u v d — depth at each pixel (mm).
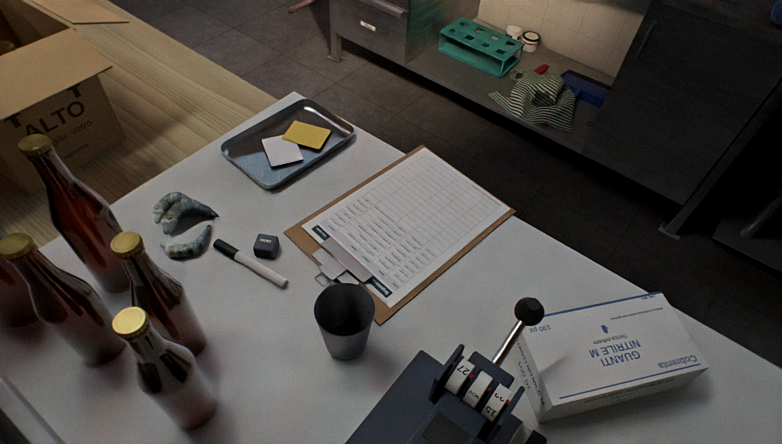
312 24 2940
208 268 750
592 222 2100
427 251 799
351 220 827
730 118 1652
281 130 961
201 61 1172
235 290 730
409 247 801
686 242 2071
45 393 614
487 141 2381
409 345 696
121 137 974
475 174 2229
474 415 494
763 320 1852
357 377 661
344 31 2510
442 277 774
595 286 786
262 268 741
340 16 2463
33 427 552
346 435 612
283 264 766
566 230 2060
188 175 868
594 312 678
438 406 497
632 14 2312
